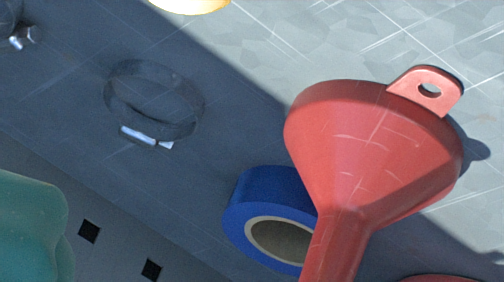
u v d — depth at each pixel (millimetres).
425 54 448
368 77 470
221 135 538
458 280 566
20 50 513
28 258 119
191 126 533
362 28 447
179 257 639
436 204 527
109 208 623
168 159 571
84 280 605
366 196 470
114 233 621
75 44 518
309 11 449
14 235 119
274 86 495
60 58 530
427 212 534
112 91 533
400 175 470
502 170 491
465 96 460
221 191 579
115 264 617
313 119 477
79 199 615
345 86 473
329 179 473
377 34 447
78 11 497
